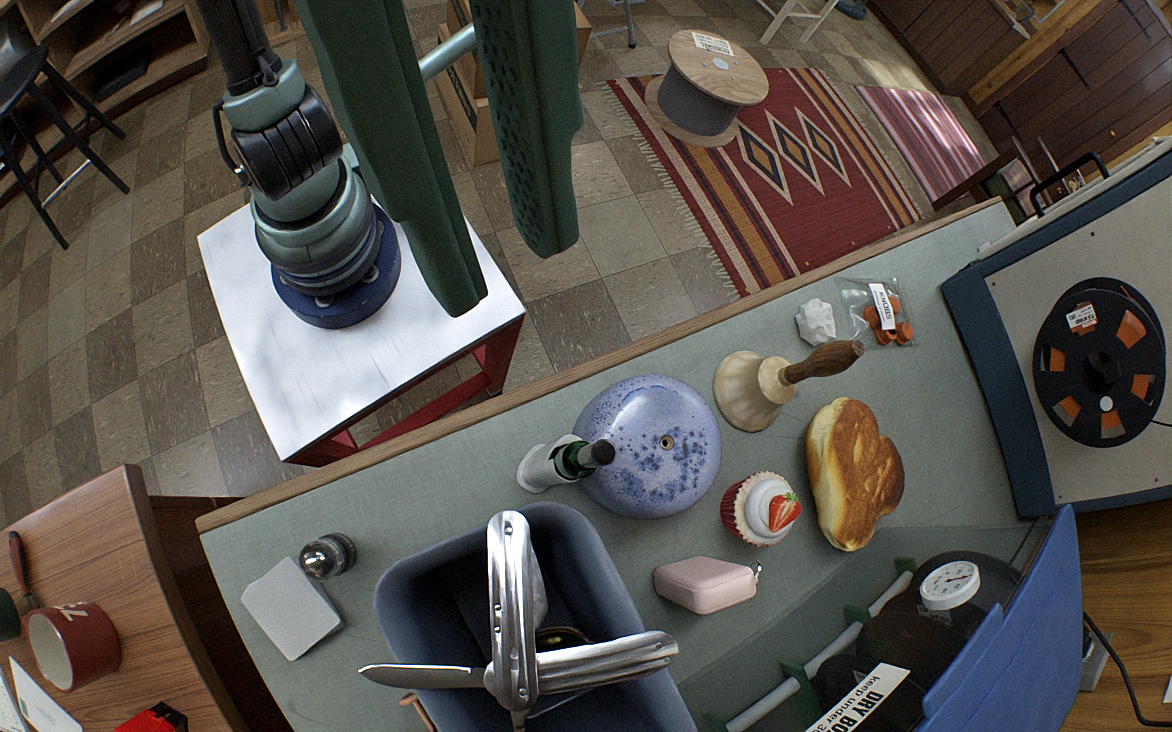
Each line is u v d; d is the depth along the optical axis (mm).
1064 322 364
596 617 264
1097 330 322
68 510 240
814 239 1576
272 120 250
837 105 1912
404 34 59
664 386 348
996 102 2368
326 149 294
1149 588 248
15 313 702
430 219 88
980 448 547
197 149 1068
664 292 1348
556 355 1214
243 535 301
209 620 346
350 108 61
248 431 949
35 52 353
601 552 246
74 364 791
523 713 193
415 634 220
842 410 413
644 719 268
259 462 940
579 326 1252
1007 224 769
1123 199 275
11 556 166
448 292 105
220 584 282
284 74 239
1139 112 1261
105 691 193
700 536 406
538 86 82
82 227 872
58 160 852
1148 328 253
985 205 748
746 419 435
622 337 1276
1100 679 218
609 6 1689
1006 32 1730
